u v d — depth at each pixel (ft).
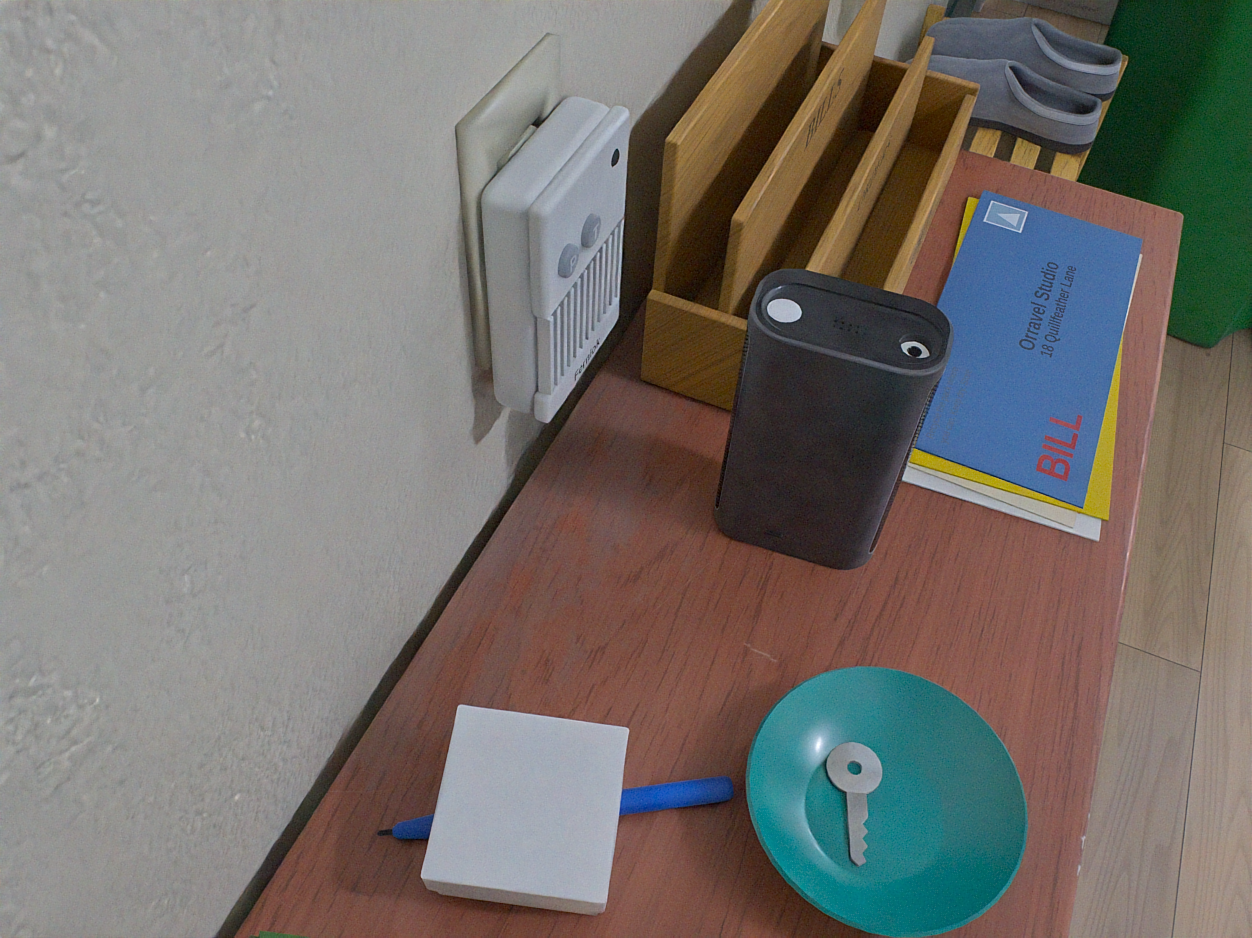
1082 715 1.534
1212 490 5.318
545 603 1.597
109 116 0.719
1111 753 4.383
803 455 1.495
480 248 1.310
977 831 1.369
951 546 1.709
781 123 2.166
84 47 0.679
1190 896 4.025
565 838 1.248
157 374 0.859
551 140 1.295
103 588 0.886
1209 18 4.766
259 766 1.271
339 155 0.991
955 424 1.855
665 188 1.601
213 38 0.785
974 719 1.429
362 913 1.303
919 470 1.798
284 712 1.285
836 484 1.518
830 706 1.457
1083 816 1.438
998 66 4.189
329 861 1.340
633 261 2.004
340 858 1.343
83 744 0.932
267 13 0.830
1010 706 1.536
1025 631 1.617
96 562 0.867
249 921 1.289
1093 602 1.658
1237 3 4.615
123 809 1.026
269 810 1.338
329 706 1.403
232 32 0.801
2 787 0.849
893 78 2.267
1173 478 5.352
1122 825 4.190
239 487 1.027
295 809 1.413
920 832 1.394
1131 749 4.399
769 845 1.303
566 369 1.474
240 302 0.929
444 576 1.641
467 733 1.310
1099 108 4.161
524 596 1.602
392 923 1.298
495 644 1.549
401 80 1.045
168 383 0.875
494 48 1.201
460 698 1.492
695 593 1.624
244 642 1.138
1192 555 5.053
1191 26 4.879
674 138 1.542
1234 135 5.018
